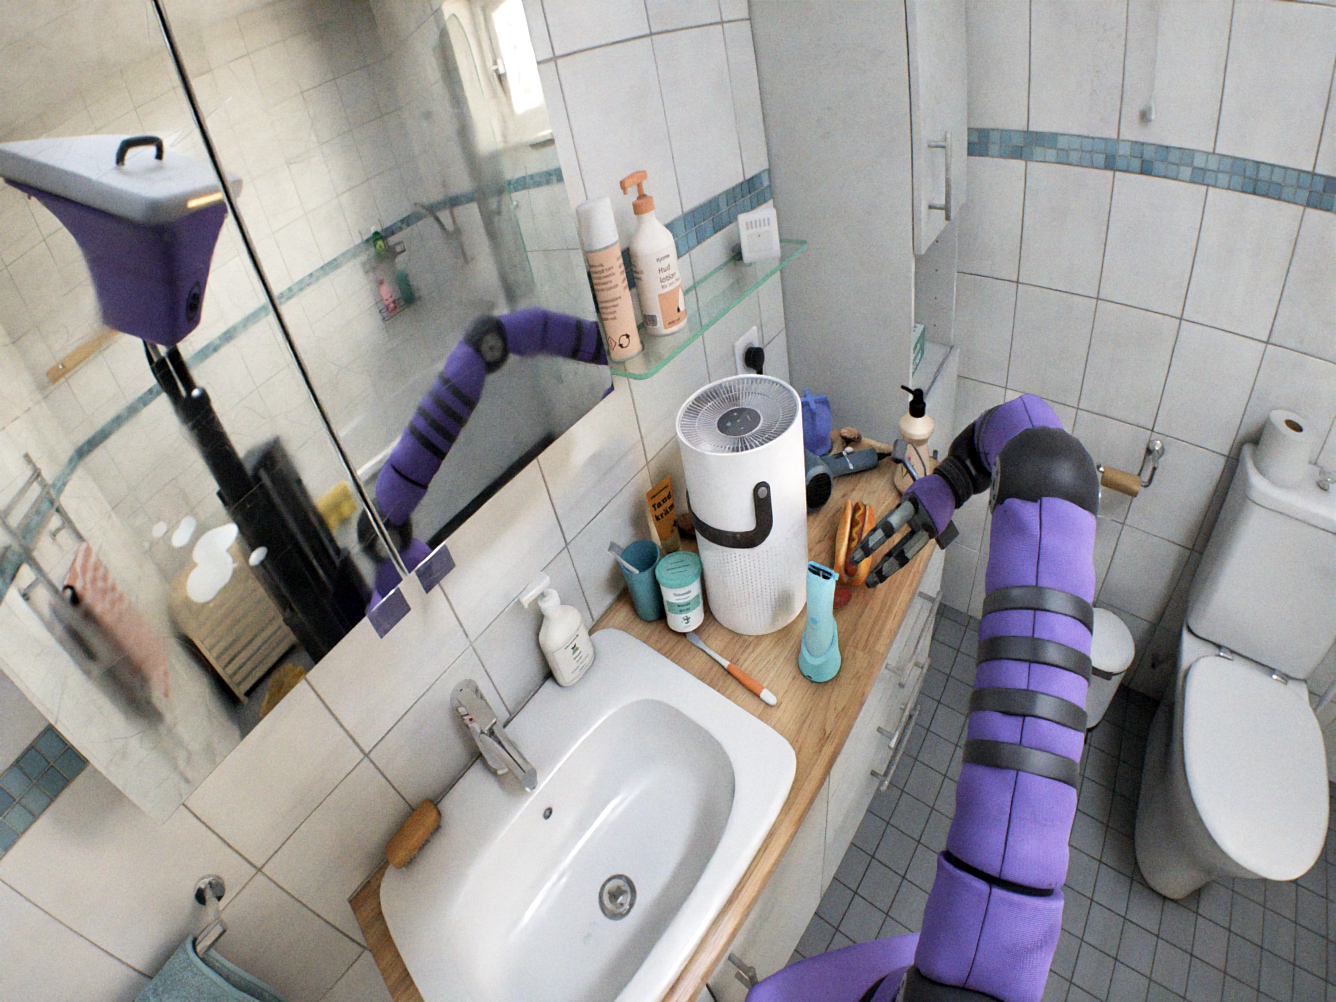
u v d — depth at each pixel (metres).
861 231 0.941
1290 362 0.704
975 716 0.355
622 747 0.816
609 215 0.654
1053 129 0.885
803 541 0.782
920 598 0.960
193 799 0.477
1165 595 1.141
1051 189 0.951
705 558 0.807
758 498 0.686
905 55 0.714
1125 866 1.037
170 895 0.463
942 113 0.836
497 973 0.639
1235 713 0.792
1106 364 1.035
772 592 0.783
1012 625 0.346
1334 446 0.681
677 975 0.523
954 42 0.829
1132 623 1.253
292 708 0.559
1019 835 0.293
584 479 0.843
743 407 0.754
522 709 0.819
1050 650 0.320
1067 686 0.311
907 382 1.035
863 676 0.733
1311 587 0.710
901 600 0.802
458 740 0.770
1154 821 0.967
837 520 0.959
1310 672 0.760
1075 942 0.980
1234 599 0.864
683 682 0.783
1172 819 0.859
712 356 1.014
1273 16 0.486
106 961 0.403
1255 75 0.553
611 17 0.649
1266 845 0.620
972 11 0.874
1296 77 0.500
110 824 0.403
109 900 0.405
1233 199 0.678
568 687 0.828
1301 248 0.611
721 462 0.671
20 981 0.323
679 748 0.802
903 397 1.059
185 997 0.423
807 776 0.658
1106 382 1.053
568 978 0.650
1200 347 0.848
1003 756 0.317
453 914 0.614
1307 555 0.699
